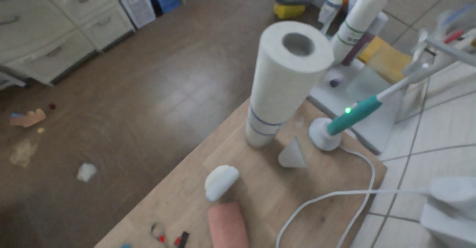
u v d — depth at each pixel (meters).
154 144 1.153
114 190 1.004
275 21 1.774
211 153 0.330
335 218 0.282
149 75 1.410
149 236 0.261
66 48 1.241
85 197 0.967
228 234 0.247
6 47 0.984
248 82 1.399
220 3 1.906
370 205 0.291
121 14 1.385
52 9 1.017
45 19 1.025
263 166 0.322
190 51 1.538
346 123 0.260
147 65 1.460
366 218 0.281
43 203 0.929
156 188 0.298
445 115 0.265
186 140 1.174
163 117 1.244
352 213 0.286
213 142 0.340
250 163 0.324
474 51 0.246
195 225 0.274
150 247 0.254
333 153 0.336
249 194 0.300
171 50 1.541
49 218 0.894
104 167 1.064
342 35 0.395
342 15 1.925
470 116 0.224
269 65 0.117
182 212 0.282
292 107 0.158
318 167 0.323
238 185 0.306
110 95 1.316
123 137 1.164
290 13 1.726
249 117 0.237
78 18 1.127
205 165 0.320
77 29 1.216
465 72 0.291
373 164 0.326
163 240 0.258
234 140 0.343
